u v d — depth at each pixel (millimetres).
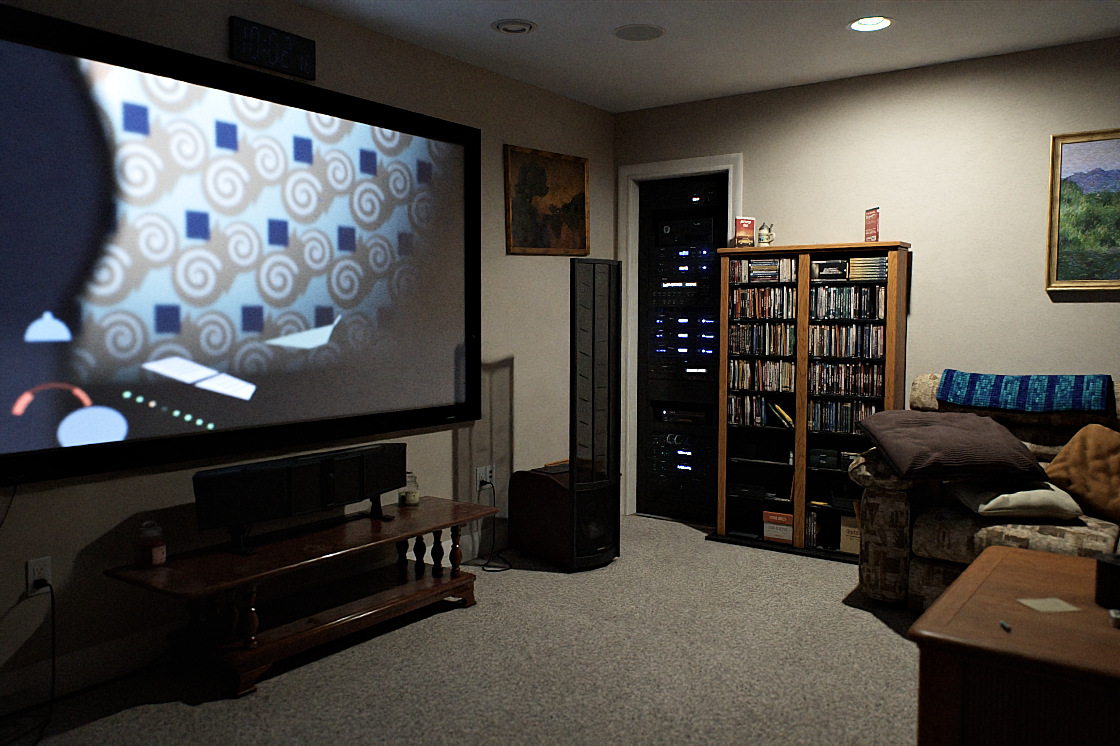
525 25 3793
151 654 3154
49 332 2840
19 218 2757
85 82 2903
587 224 5243
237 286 3380
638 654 3268
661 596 3940
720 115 5066
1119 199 3963
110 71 2967
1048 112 4127
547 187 4925
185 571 2942
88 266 2930
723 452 4918
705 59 4316
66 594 2925
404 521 3655
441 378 4302
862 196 4629
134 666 3106
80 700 2874
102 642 3027
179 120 3168
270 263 3495
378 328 3962
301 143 3593
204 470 3161
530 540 4479
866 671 3125
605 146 5411
